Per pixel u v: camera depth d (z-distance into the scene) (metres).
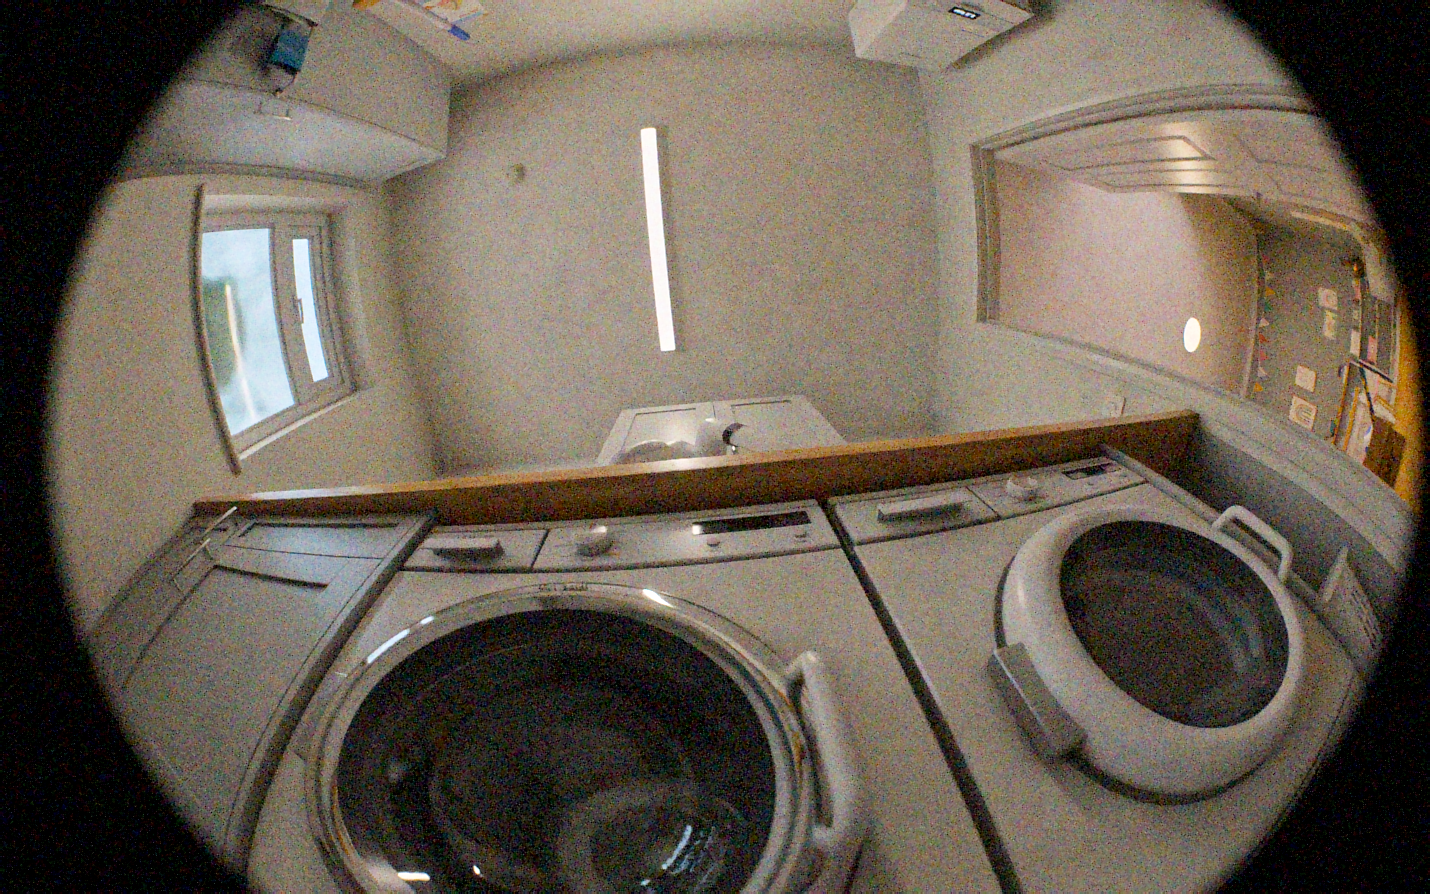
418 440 1.909
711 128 1.572
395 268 1.638
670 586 0.448
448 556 0.493
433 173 1.476
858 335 2.065
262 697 0.184
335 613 0.340
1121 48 0.370
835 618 0.384
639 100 1.471
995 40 0.834
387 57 0.618
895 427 2.301
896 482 0.640
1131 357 0.931
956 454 0.630
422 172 1.459
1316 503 0.261
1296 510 0.326
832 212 1.793
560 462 2.157
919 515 0.534
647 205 1.686
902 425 2.300
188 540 0.417
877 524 0.525
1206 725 0.123
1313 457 0.279
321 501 0.564
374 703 0.227
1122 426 0.648
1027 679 0.245
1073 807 0.139
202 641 0.205
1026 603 0.311
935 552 0.462
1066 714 0.202
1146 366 0.856
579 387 2.055
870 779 0.218
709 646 0.314
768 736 0.233
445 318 1.820
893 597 0.402
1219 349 2.283
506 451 2.159
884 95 1.512
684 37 1.259
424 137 1.066
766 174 1.694
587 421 2.134
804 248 1.863
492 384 1.997
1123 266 1.944
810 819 0.165
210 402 0.612
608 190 1.664
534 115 1.434
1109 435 0.653
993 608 0.361
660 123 1.539
